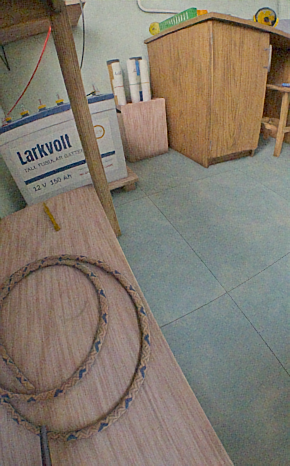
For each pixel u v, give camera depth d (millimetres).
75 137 704
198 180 936
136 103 953
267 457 209
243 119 874
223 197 812
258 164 1020
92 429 156
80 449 145
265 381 323
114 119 718
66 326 264
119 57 971
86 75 980
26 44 717
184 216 749
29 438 150
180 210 779
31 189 758
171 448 143
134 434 158
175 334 440
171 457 135
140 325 257
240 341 401
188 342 421
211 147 921
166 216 762
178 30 672
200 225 702
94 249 373
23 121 579
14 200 815
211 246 625
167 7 811
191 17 571
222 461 124
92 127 440
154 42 879
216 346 403
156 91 1138
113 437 156
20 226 467
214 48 587
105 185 562
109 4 716
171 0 780
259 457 214
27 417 169
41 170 728
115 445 149
